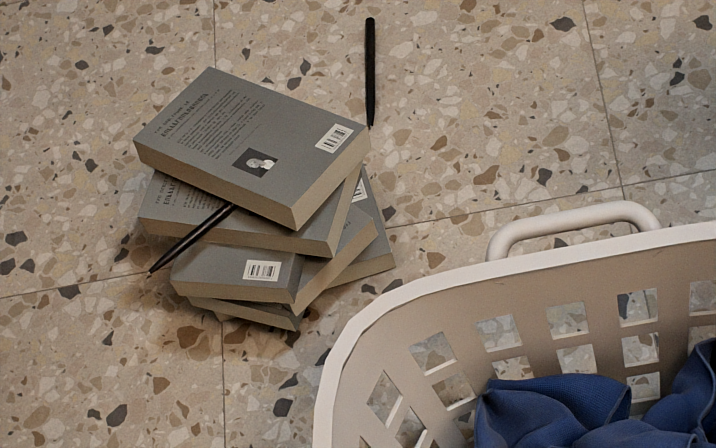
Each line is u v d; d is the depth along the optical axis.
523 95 1.257
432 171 1.239
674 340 0.967
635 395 1.084
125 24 1.426
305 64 1.339
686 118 1.201
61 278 1.281
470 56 1.294
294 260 1.083
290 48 1.354
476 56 1.292
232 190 1.053
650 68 1.237
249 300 1.102
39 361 1.239
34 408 1.215
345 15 1.358
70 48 1.428
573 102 1.239
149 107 1.360
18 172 1.360
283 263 1.081
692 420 0.919
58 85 1.406
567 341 0.958
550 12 1.297
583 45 1.268
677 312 0.933
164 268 1.258
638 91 1.228
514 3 1.314
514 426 0.969
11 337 1.260
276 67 1.346
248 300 1.103
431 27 1.324
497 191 1.211
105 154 1.344
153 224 1.107
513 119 1.246
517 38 1.291
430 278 0.885
